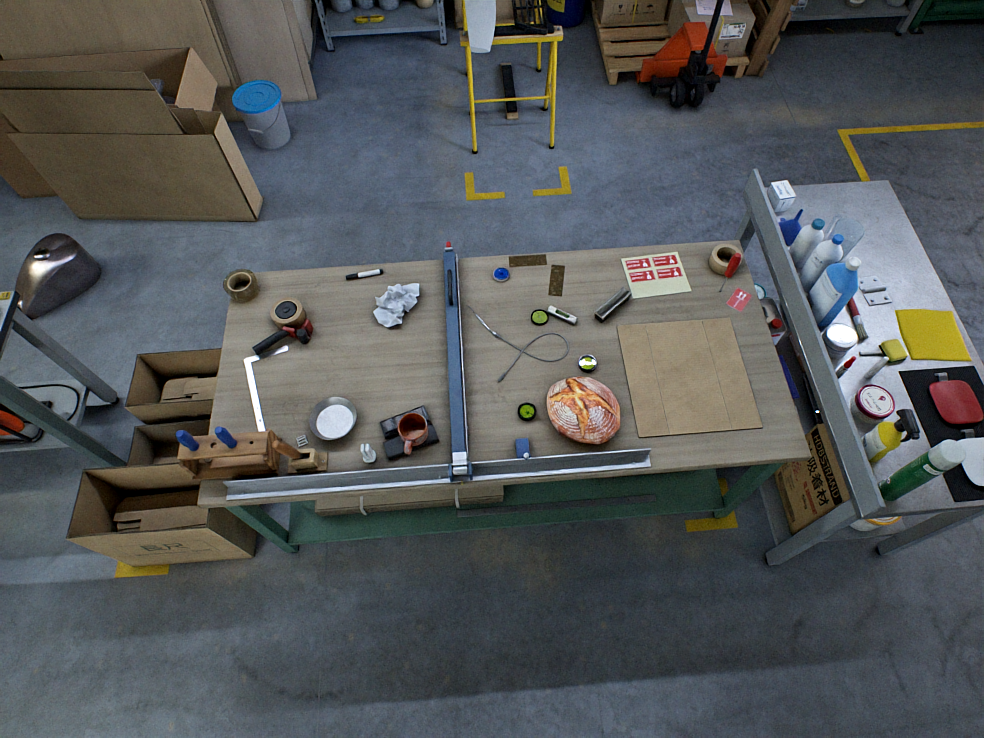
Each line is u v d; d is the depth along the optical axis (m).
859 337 2.101
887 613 2.482
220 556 2.557
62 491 2.752
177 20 3.417
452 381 2.058
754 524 2.660
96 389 2.815
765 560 2.580
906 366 2.055
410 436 1.978
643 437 1.995
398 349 2.160
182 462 1.854
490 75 4.097
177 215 3.473
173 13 3.388
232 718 2.323
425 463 1.959
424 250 3.392
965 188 3.587
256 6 3.532
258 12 3.558
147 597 2.534
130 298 3.255
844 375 2.041
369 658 2.420
